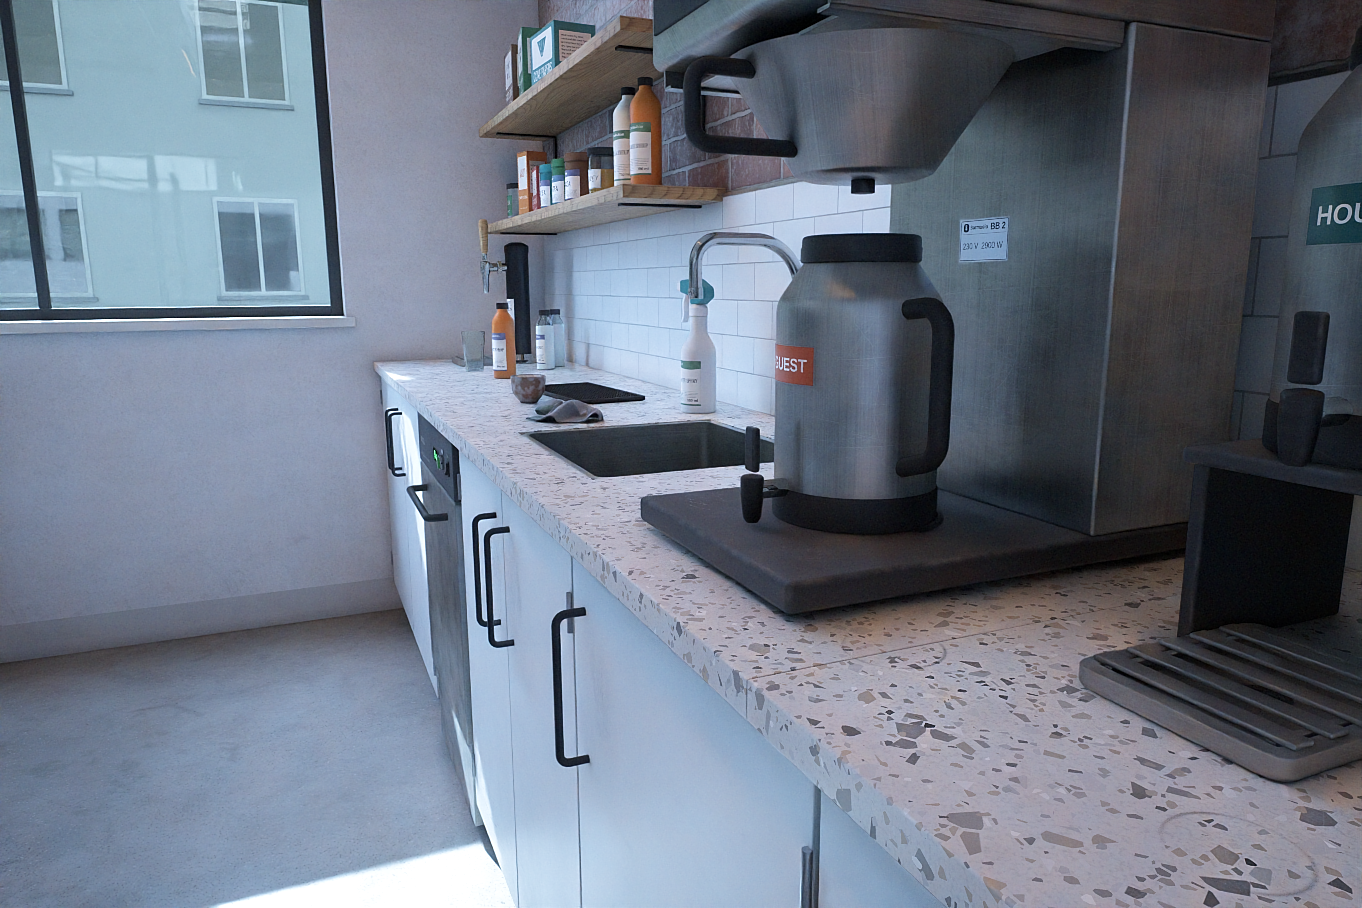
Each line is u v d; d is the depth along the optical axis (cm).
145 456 289.8
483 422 172.7
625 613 88.8
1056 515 84.2
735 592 76.9
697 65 74.6
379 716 247.4
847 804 49.6
